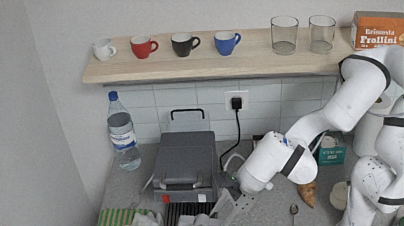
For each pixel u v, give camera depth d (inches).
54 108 58.43
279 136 36.55
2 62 42.86
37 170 51.29
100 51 45.07
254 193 37.67
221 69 43.40
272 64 43.32
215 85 55.74
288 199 51.29
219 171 56.32
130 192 54.10
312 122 38.22
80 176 67.77
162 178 41.83
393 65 34.54
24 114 48.51
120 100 57.51
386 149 36.05
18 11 46.49
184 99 57.25
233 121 59.51
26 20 48.96
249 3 48.53
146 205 52.11
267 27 50.47
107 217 50.52
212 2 48.56
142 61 45.72
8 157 43.56
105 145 63.13
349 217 40.45
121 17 49.84
